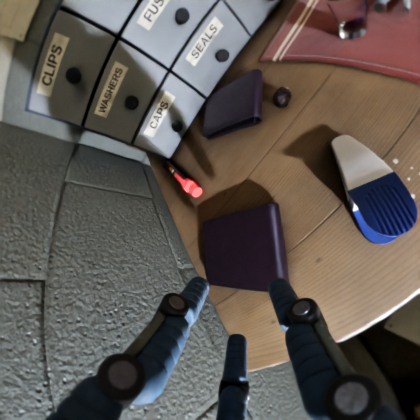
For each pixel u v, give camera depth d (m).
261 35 0.216
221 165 0.245
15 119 0.251
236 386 0.066
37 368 0.080
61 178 0.270
